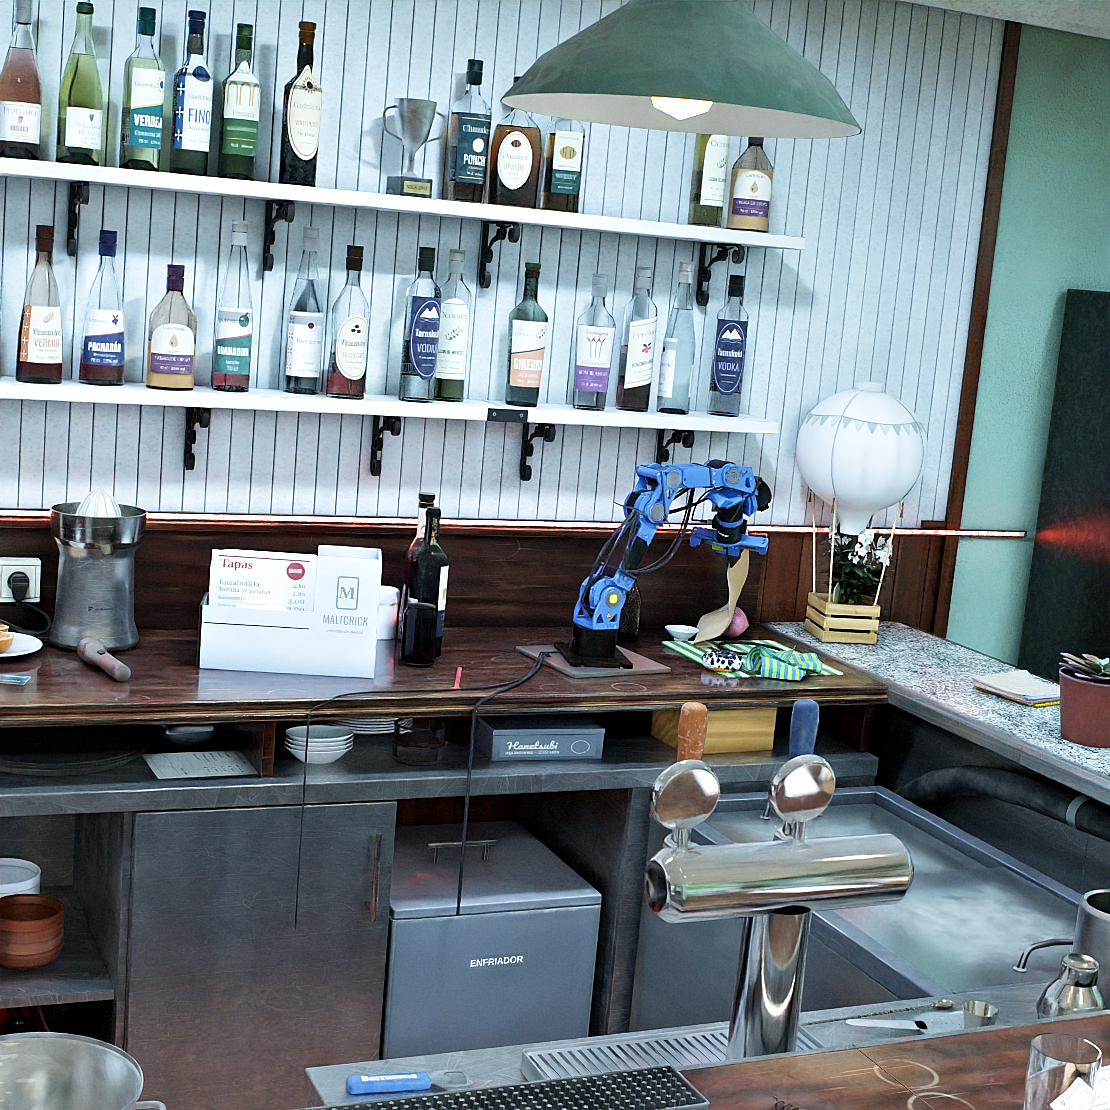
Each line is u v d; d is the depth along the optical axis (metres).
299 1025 3.145
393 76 3.454
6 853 3.431
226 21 3.302
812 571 4.083
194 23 3.194
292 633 3.182
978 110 4.024
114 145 3.264
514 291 3.647
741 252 3.642
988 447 4.221
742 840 3.196
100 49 3.219
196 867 3.007
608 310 3.742
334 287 3.489
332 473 3.563
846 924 2.752
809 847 1.912
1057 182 4.154
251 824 3.033
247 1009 3.097
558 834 3.659
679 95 1.178
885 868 1.931
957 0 3.924
